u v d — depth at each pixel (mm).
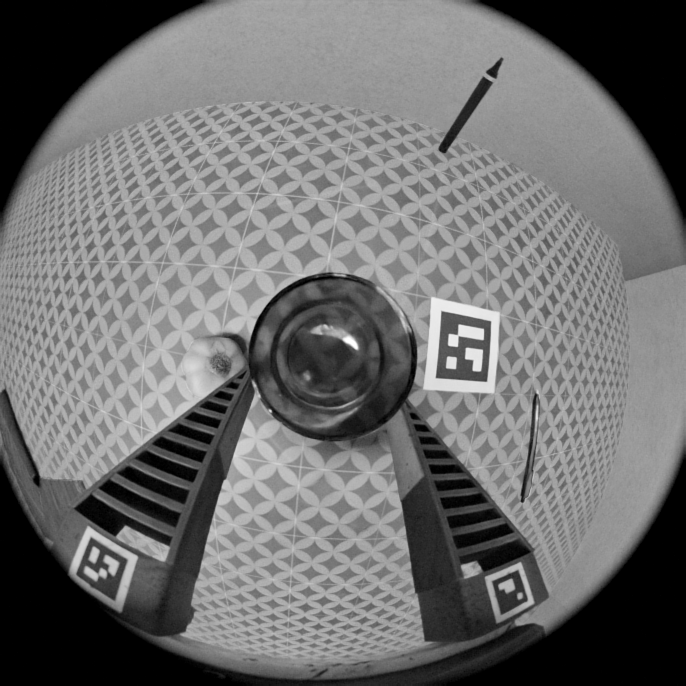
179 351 178
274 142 201
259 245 192
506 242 221
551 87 135
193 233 186
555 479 209
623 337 250
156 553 151
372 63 206
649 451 342
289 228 196
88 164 171
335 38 162
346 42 169
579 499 215
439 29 120
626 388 245
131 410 167
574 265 237
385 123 218
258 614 156
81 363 161
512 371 209
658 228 226
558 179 325
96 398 162
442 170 219
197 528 50
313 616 163
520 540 52
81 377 160
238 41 148
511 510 199
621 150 147
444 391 199
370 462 188
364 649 160
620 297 256
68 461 145
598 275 247
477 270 212
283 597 164
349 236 200
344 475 185
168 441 68
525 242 225
